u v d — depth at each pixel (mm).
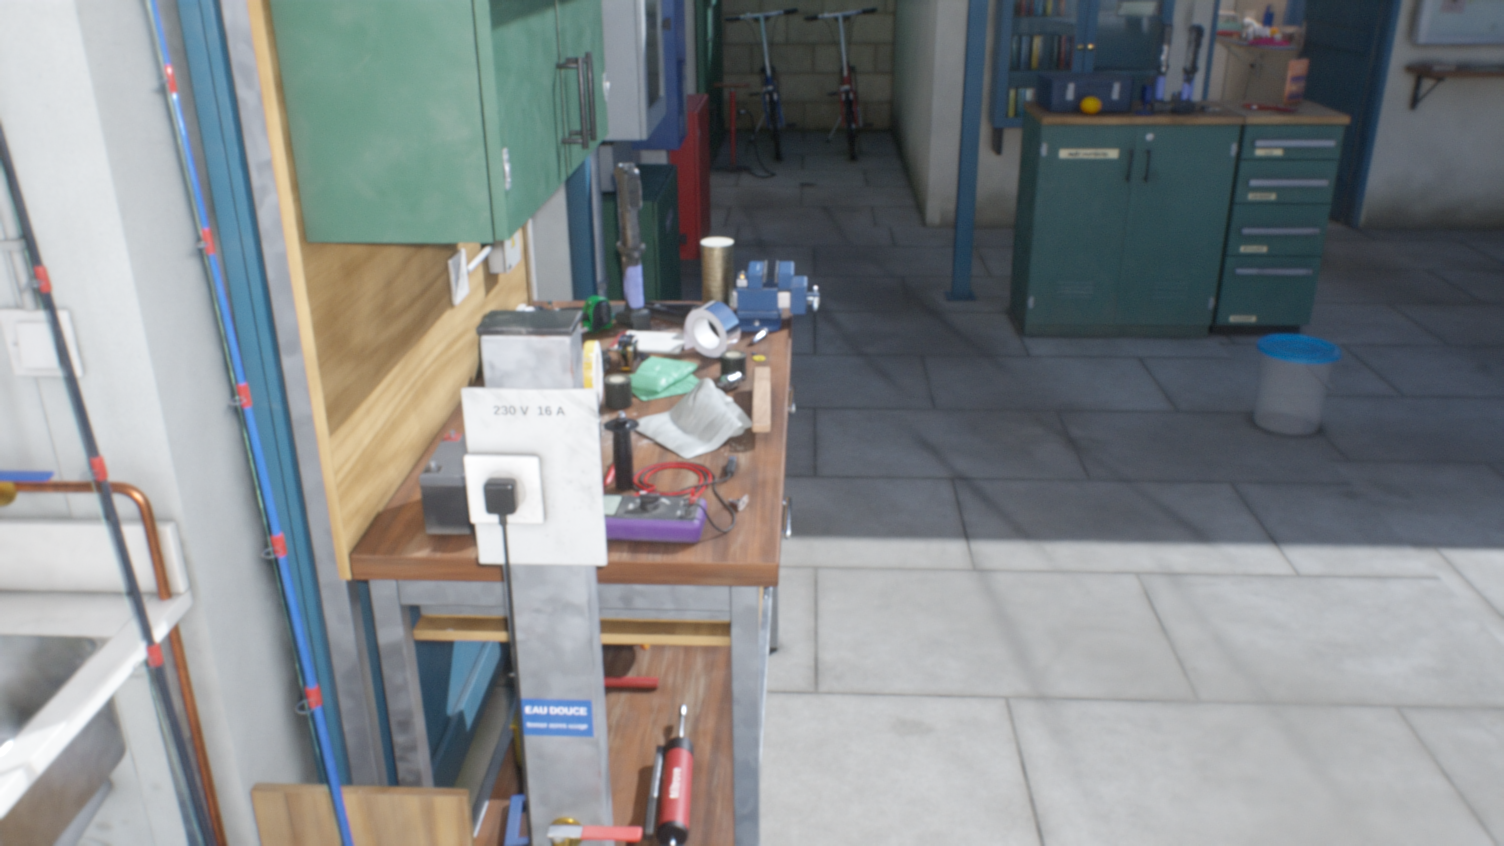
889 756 2651
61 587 1582
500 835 2150
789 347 2460
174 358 1529
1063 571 3388
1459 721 2747
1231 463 4039
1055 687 2881
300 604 1814
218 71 1512
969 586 3317
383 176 1482
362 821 1651
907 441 4232
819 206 7653
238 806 1740
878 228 7104
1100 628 3117
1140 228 5043
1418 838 2402
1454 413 4422
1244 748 2665
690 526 1677
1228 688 2871
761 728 2430
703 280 2641
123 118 1409
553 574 1411
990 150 6926
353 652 1758
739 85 8545
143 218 1454
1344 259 6381
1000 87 6536
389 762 2195
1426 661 2967
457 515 1712
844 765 2624
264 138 1471
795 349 5139
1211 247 5059
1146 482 3911
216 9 1489
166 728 1616
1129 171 4913
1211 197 4978
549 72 1727
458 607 1788
